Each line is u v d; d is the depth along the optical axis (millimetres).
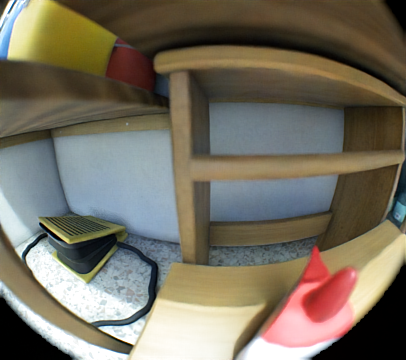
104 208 502
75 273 235
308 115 321
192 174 119
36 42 54
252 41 121
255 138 361
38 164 422
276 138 351
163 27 99
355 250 80
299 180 354
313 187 347
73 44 92
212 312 78
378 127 123
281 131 345
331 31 61
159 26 97
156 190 437
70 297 154
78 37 94
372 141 143
